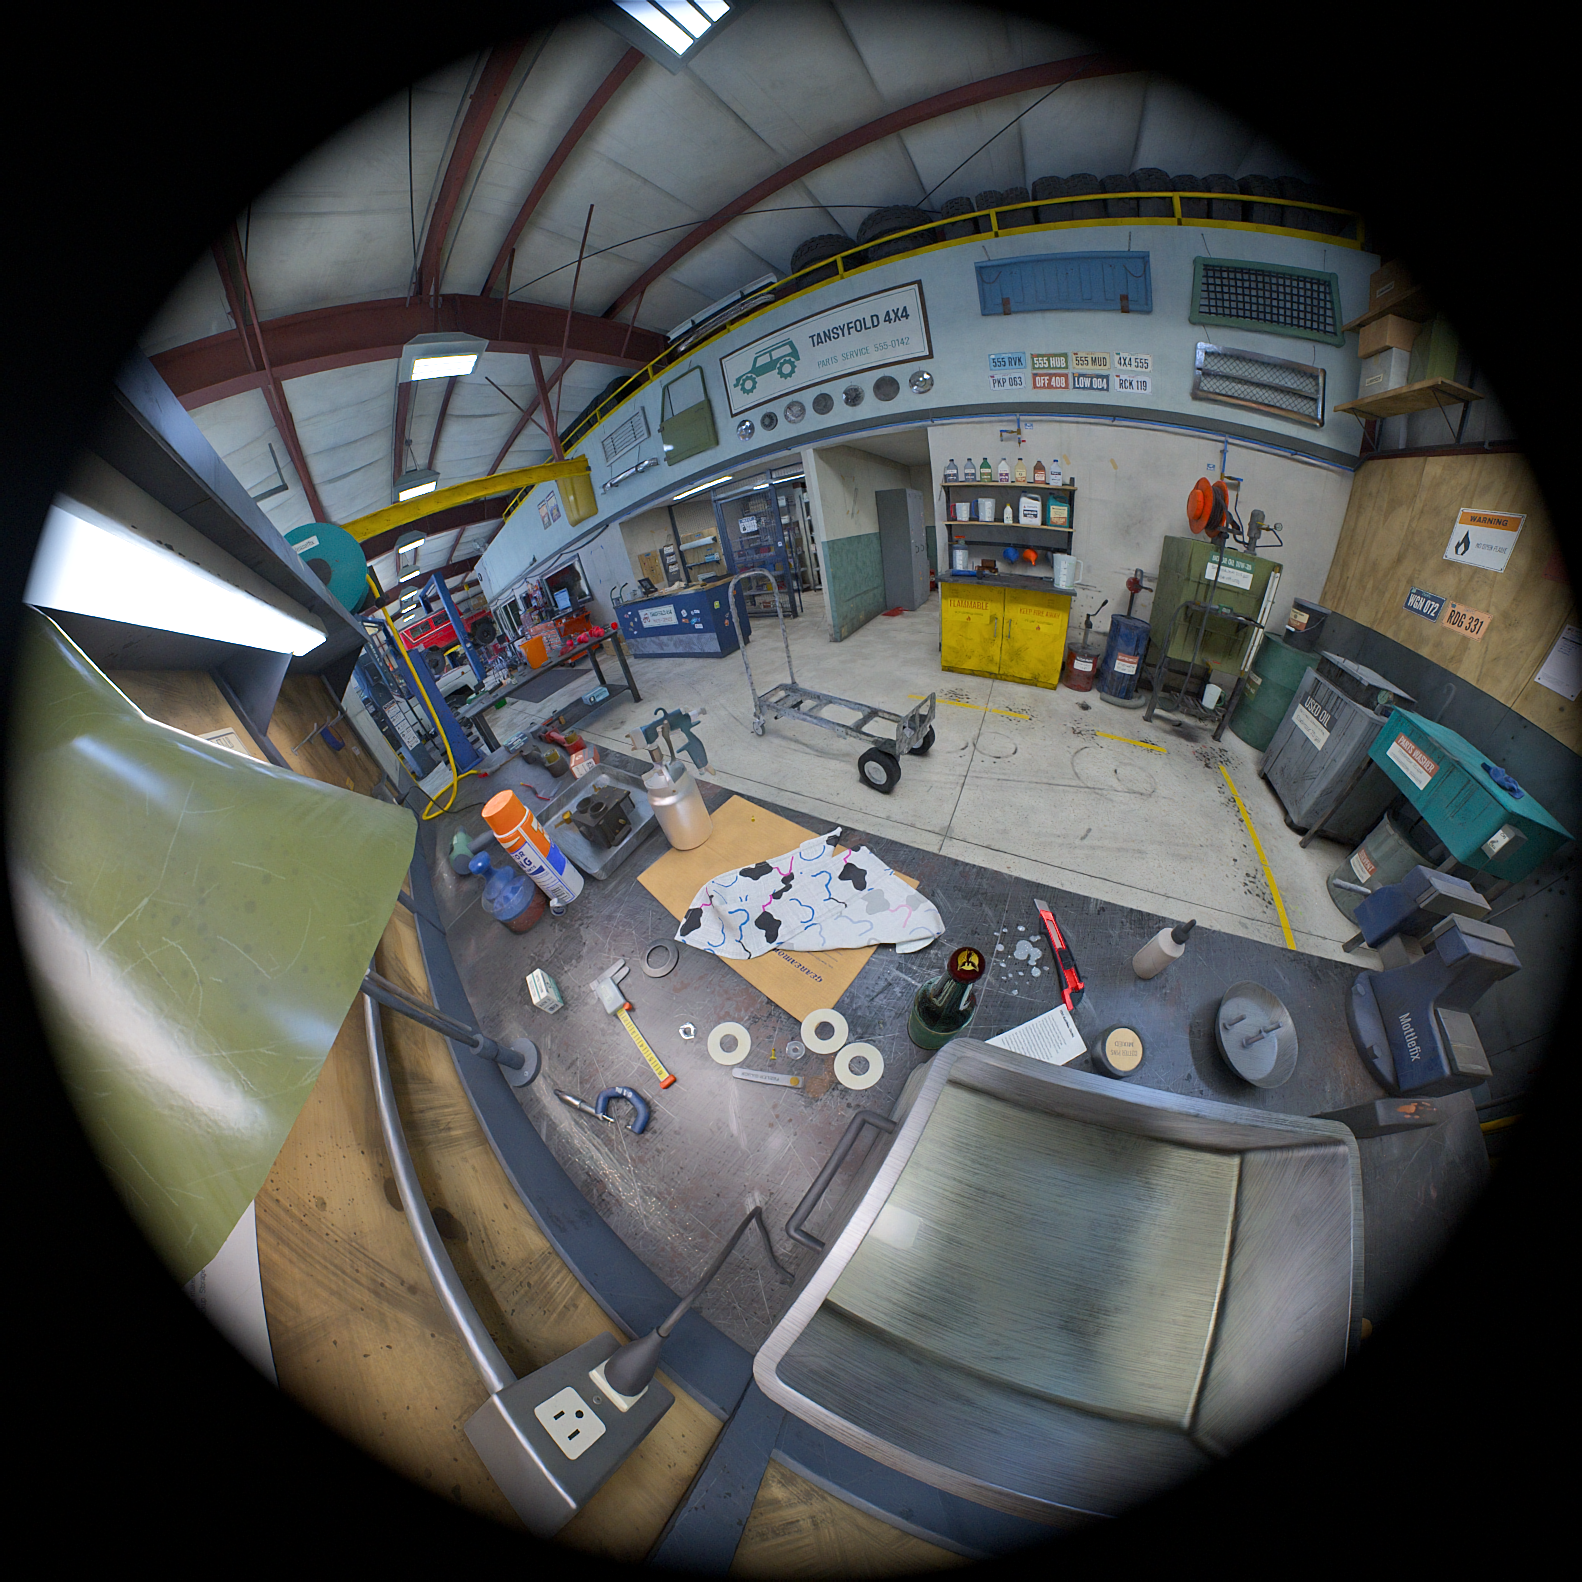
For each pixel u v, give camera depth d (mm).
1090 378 1236
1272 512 959
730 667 4101
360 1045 160
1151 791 1614
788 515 6196
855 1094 331
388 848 54
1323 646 1019
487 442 3531
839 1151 170
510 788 1036
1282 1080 128
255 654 185
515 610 10519
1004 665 2772
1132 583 1957
